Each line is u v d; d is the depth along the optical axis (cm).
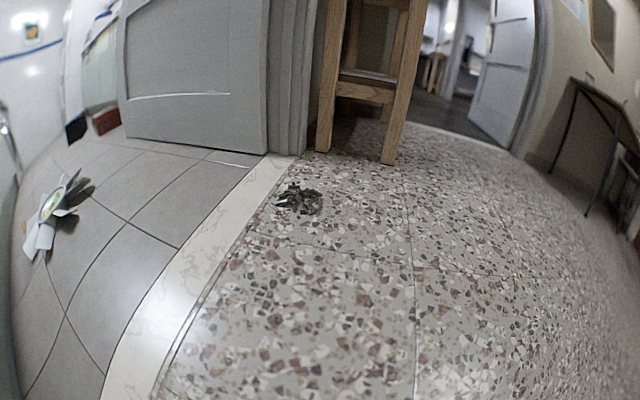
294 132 63.5
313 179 58.2
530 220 53.3
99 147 65.4
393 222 47.3
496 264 38.3
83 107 109.3
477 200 59.1
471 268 37.4
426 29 364.8
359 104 115.5
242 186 52.2
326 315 28.7
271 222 43.3
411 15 42.1
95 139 73.9
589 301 22.2
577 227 52.6
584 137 78.0
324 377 21.2
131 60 50.8
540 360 17.1
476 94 166.6
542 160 102.7
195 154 63.9
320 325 27.3
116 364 12.0
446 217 50.6
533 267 37.0
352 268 36.3
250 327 25.5
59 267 16.6
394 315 29.3
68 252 21.6
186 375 17.1
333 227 44.2
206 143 66.6
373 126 104.4
